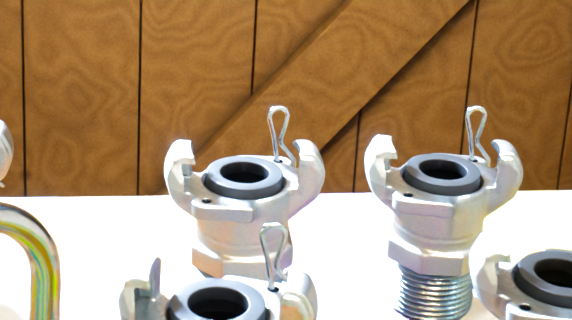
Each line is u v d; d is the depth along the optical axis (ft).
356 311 1.471
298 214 1.712
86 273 1.529
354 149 4.066
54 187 3.952
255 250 1.381
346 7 3.828
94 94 3.866
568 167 4.211
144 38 3.828
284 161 1.468
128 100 3.890
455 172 1.468
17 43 3.773
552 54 4.057
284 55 3.917
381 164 1.410
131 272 1.116
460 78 4.037
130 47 3.832
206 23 3.842
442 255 1.412
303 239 1.641
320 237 1.649
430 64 4.004
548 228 1.706
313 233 1.659
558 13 4.011
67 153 3.919
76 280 1.511
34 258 0.784
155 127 3.934
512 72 4.058
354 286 1.528
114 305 1.459
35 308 0.800
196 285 1.159
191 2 3.812
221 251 1.384
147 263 1.129
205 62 3.885
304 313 1.092
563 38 4.044
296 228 1.671
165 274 1.535
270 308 1.145
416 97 4.036
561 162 4.205
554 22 4.019
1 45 3.768
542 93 4.100
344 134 4.042
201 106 3.933
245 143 3.927
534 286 1.188
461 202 1.397
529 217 1.736
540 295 1.185
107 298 1.474
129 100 3.890
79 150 3.922
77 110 3.875
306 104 3.913
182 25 3.833
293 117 3.922
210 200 1.360
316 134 3.954
